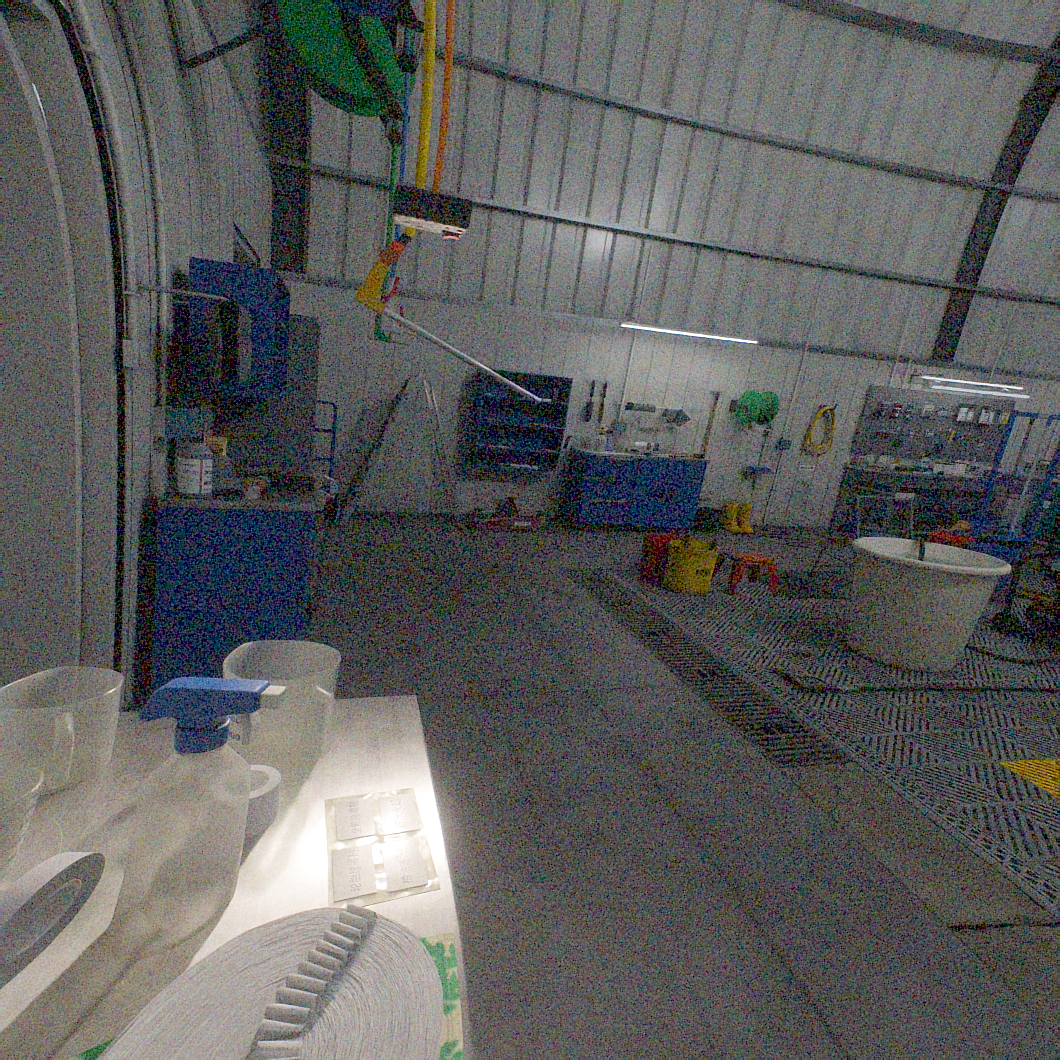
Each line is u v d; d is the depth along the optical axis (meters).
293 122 4.729
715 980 1.396
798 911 1.584
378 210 5.060
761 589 4.349
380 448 4.929
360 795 0.704
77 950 0.537
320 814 0.671
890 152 6.081
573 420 5.821
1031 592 4.799
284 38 4.626
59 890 0.541
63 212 1.651
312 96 4.754
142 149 1.930
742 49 5.497
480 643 2.961
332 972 0.480
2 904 0.503
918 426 6.842
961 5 5.946
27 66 1.607
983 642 3.711
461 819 1.769
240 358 2.035
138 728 0.798
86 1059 0.482
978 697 2.933
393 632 3.001
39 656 1.867
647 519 5.825
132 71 1.938
